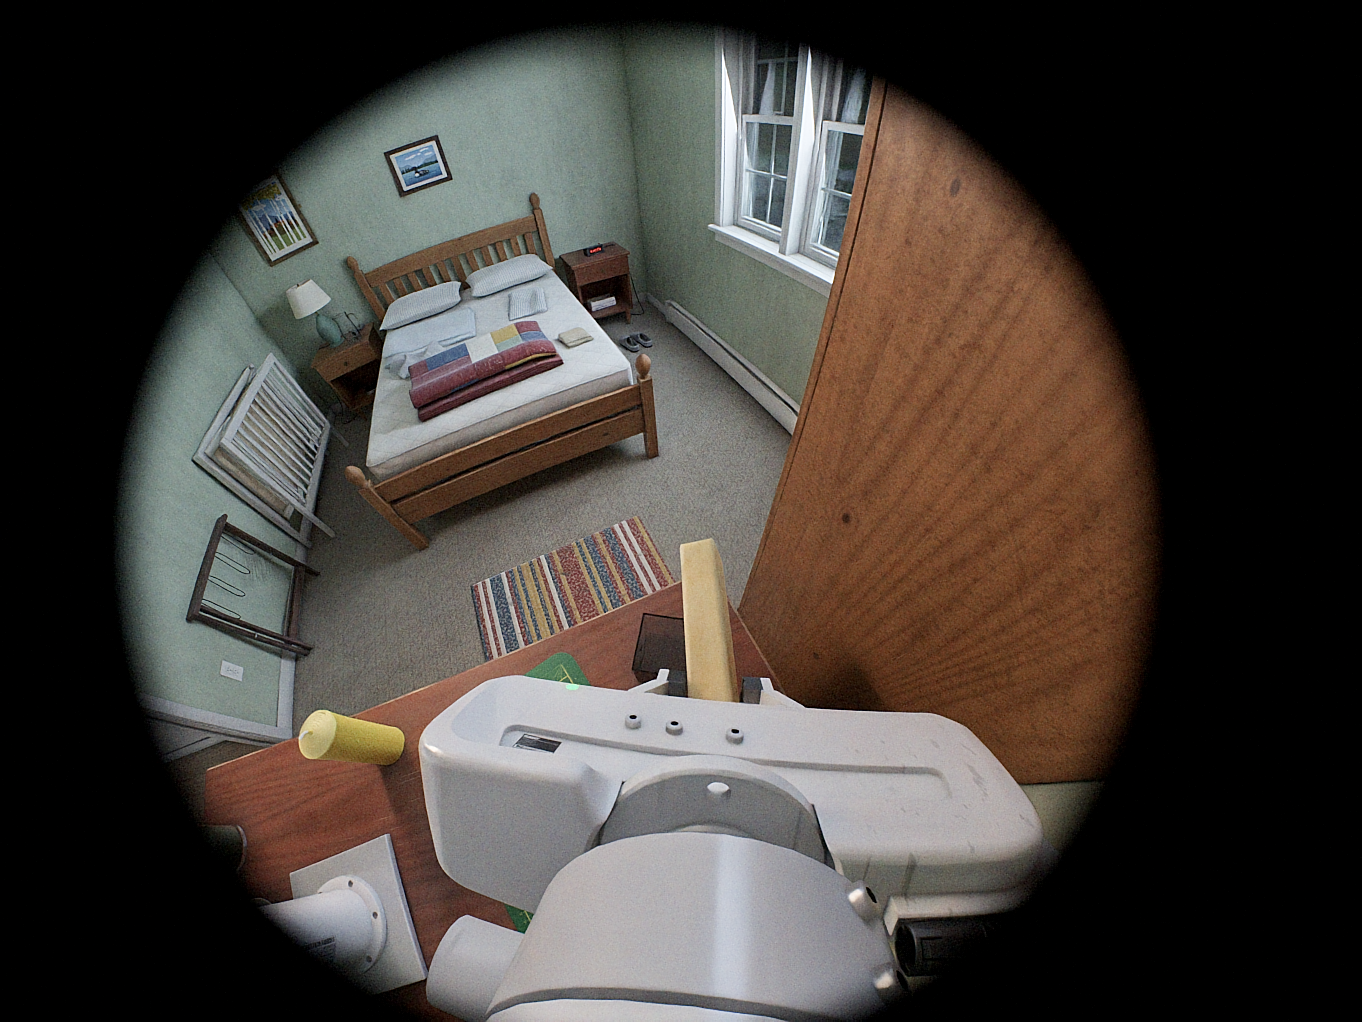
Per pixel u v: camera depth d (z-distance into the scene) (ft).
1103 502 0.697
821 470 1.812
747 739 0.393
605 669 1.723
